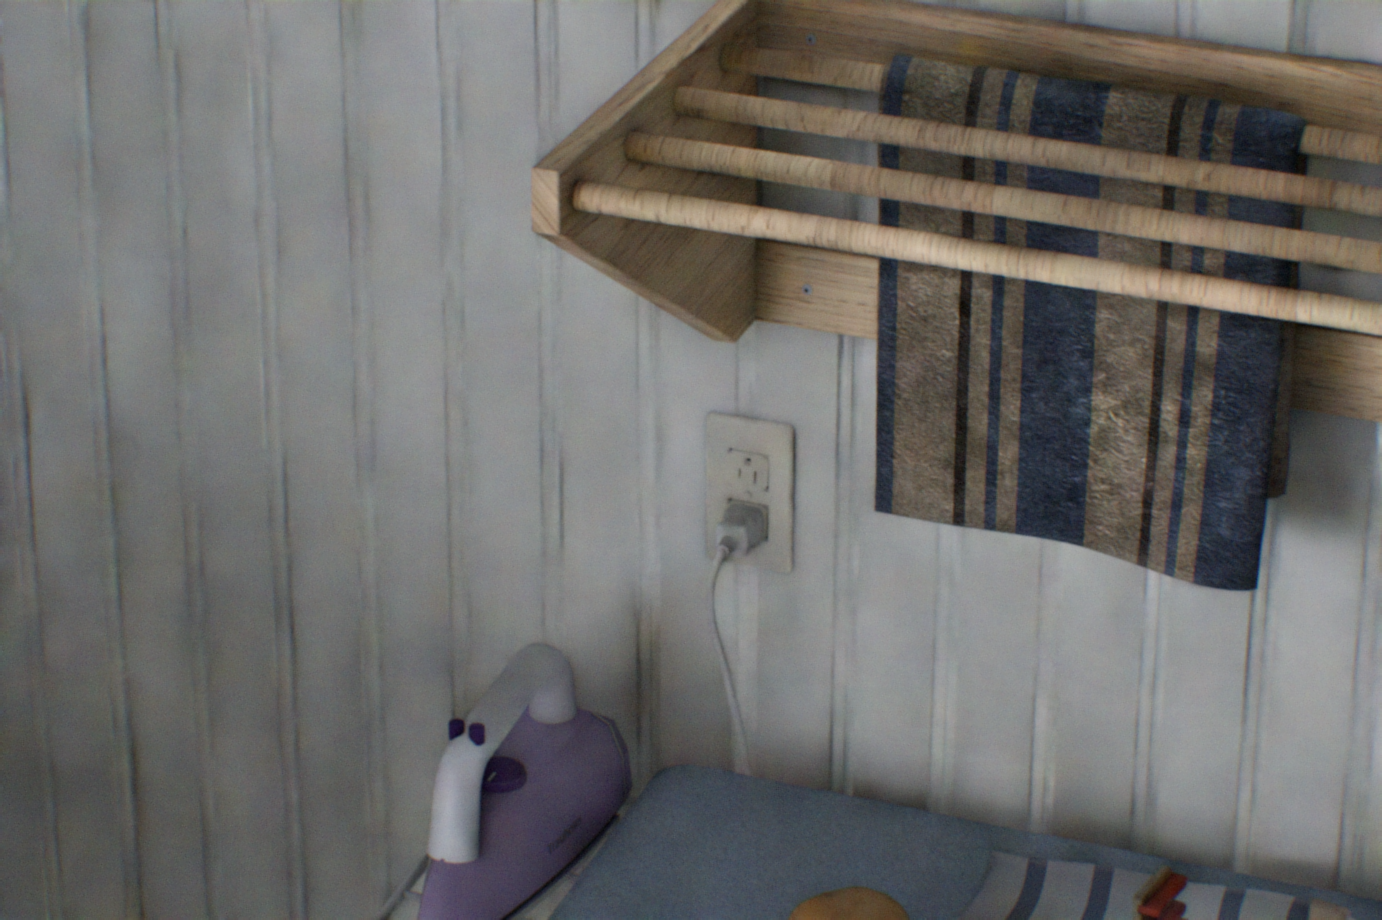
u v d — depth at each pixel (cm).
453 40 274.7
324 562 296.5
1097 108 246.4
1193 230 228.5
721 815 278.2
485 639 293.6
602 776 277.5
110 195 291.0
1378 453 260.0
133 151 288.7
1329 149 242.3
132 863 315.7
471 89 275.7
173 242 290.5
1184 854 277.7
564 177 231.3
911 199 234.7
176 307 292.6
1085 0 255.5
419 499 290.9
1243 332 247.3
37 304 297.5
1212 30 252.9
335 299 286.9
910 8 258.5
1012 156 240.9
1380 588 263.8
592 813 276.3
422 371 286.4
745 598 283.4
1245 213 244.2
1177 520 253.5
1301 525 264.2
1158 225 229.2
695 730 289.6
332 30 278.1
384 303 285.4
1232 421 249.6
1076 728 277.1
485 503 288.8
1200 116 244.3
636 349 278.8
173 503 299.9
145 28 284.1
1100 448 255.7
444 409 287.0
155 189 289.2
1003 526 260.8
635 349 278.8
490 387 284.7
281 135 283.2
